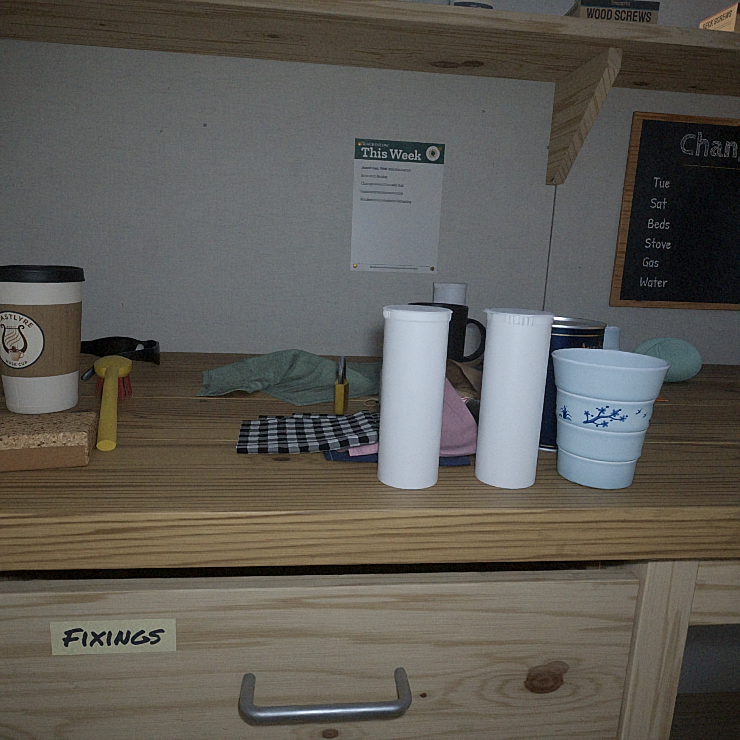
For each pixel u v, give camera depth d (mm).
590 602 471
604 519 422
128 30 790
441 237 975
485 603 461
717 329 1062
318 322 982
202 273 946
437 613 458
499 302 1008
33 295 557
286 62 895
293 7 699
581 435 450
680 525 430
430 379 424
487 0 781
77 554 385
